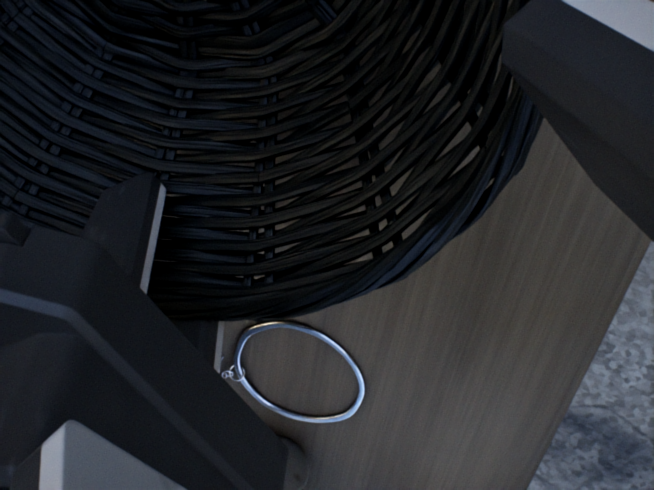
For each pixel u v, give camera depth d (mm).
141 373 233
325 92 286
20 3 316
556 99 68
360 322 365
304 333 380
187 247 300
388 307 355
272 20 294
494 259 325
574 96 65
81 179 313
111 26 314
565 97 67
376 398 388
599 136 62
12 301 217
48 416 206
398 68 263
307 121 289
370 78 299
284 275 285
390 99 264
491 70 226
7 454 198
